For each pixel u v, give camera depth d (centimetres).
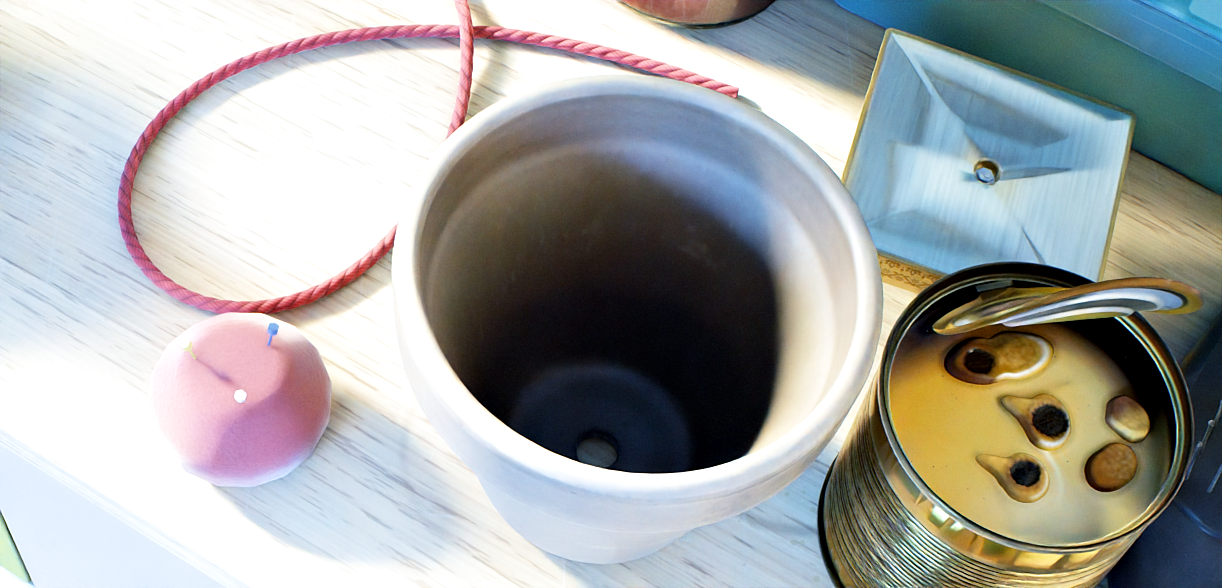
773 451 40.3
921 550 44.2
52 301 54.4
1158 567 47.5
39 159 56.6
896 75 50.7
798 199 44.2
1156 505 42.1
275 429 49.3
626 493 40.2
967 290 45.5
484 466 42.1
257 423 49.1
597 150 46.2
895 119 50.2
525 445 40.6
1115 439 43.9
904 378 44.8
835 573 49.4
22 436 52.8
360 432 52.2
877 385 44.2
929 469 43.8
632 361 51.5
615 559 48.9
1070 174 49.4
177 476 51.9
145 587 62.3
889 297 53.2
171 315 54.0
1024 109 50.2
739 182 45.5
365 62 57.5
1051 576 42.9
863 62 56.8
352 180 55.7
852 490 46.5
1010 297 44.2
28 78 57.9
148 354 53.5
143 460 52.1
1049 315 40.5
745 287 47.0
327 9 58.5
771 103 56.2
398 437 52.0
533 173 46.2
